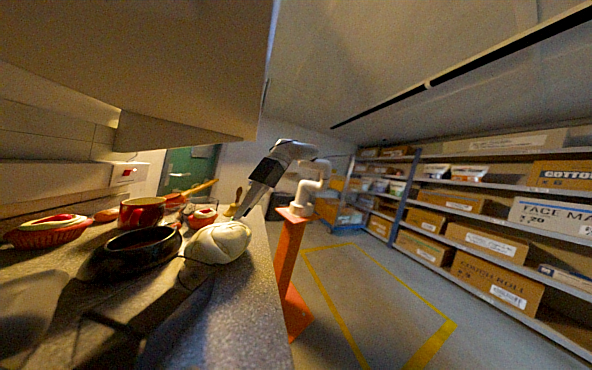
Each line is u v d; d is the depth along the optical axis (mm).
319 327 671
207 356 128
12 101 203
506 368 621
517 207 960
